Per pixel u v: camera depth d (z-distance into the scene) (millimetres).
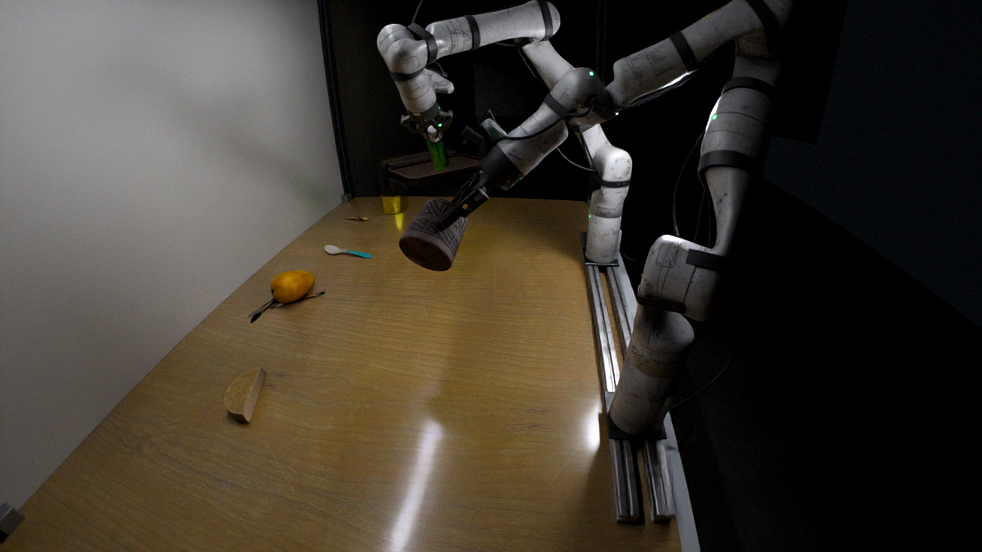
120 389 623
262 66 1013
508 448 588
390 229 1378
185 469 509
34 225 429
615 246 1027
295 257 1211
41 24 367
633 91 507
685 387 1623
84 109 491
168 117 708
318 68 1332
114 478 463
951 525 764
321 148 1457
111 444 523
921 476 962
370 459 568
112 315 611
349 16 1637
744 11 374
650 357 471
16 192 390
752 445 1293
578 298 959
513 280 1043
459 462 566
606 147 911
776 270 2536
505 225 1374
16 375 397
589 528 458
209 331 856
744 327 1969
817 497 1028
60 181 470
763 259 2696
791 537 929
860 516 915
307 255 1220
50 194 453
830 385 1495
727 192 389
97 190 553
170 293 781
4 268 380
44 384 448
